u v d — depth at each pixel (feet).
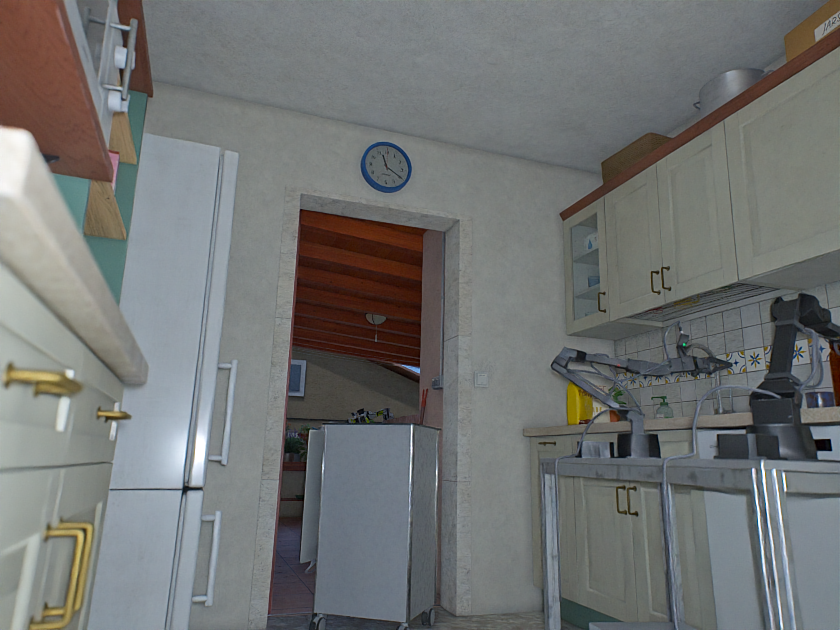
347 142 10.878
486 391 10.764
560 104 10.259
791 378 4.709
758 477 3.721
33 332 1.834
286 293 9.921
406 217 11.285
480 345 10.916
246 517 9.030
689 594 7.156
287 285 9.955
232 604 8.737
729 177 8.262
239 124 10.273
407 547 8.355
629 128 10.946
